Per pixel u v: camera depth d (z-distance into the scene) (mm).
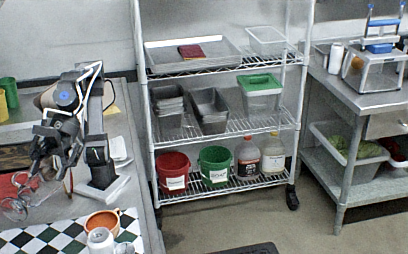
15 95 2000
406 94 2042
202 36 2291
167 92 2255
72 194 1459
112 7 2094
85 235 1289
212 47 2199
